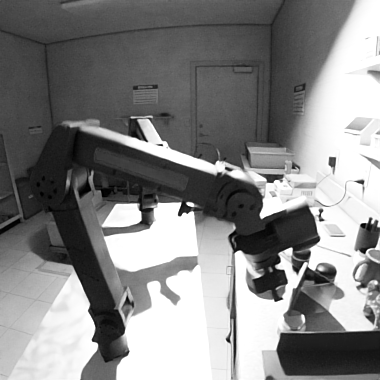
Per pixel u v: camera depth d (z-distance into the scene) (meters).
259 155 1.938
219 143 3.800
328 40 1.348
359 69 0.695
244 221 0.295
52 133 0.268
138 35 3.410
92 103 3.835
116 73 3.635
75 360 0.405
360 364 0.395
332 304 0.566
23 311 1.552
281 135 2.788
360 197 1.050
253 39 3.242
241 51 3.320
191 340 0.465
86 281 0.355
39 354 0.407
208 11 2.764
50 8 2.332
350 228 0.964
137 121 0.855
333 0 1.215
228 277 2.027
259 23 3.130
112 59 3.570
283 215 0.306
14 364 1.150
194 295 0.599
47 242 2.532
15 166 3.249
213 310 1.665
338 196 1.207
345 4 1.083
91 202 0.357
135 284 0.637
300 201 0.316
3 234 2.656
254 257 0.325
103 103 3.815
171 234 0.913
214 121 3.702
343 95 1.210
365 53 0.681
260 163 1.964
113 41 3.477
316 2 1.475
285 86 2.542
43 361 0.394
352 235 0.905
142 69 3.573
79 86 3.767
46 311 1.579
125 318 0.388
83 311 0.531
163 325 0.504
